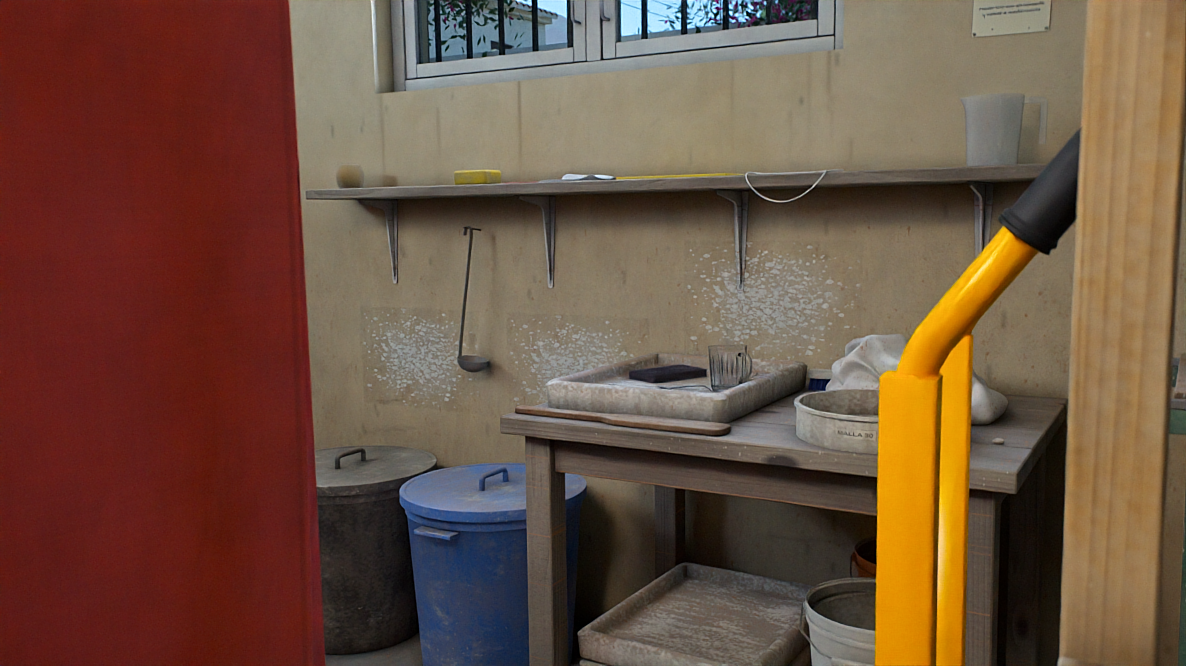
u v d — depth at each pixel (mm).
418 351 3035
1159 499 467
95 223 509
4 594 482
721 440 1791
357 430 3199
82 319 506
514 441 2894
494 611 2396
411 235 3003
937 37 2205
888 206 2295
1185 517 1536
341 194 2856
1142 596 474
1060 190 650
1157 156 452
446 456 3027
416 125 2949
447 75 2985
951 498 957
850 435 1687
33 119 483
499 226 2840
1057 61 2094
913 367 713
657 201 2584
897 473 723
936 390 706
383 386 3124
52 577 500
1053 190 652
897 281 2302
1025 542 2131
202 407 572
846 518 2423
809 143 2370
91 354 510
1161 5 446
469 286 2915
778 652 2018
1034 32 2110
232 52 580
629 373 2274
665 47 2620
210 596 584
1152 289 458
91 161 506
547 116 2722
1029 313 2171
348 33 3040
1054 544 2197
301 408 643
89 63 504
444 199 2927
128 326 526
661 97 2547
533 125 2747
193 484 568
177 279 552
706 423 1869
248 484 608
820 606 1972
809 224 2391
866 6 2273
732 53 2525
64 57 494
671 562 2563
